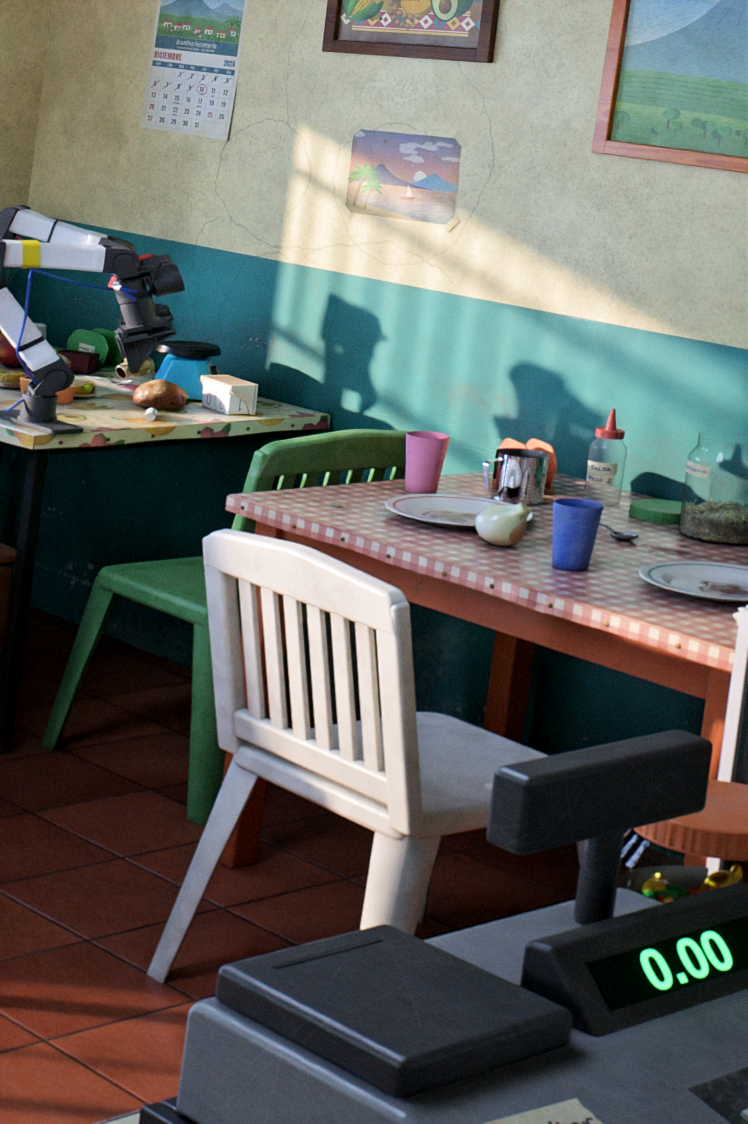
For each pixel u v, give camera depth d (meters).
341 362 4.782
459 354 4.549
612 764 1.350
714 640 3.181
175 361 4.810
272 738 3.339
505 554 3.609
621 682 4.208
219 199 5.090
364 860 3.969
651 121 4.246
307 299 4.868
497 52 4.535
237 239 5.039
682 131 4.194
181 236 5.173
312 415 4.745
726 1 4.144
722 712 3.187
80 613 5.332
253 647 3.349
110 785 4.250
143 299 4.417
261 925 3.650
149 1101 3.034
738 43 4.119
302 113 4.920
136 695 4.817
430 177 4.639
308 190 4.890
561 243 4.384
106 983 3.389
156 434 4.482
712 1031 1.241
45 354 4.375
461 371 4.542
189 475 5.096
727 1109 1.176
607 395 4.279
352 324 4.767
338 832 4.096
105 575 4.390
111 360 5.159
